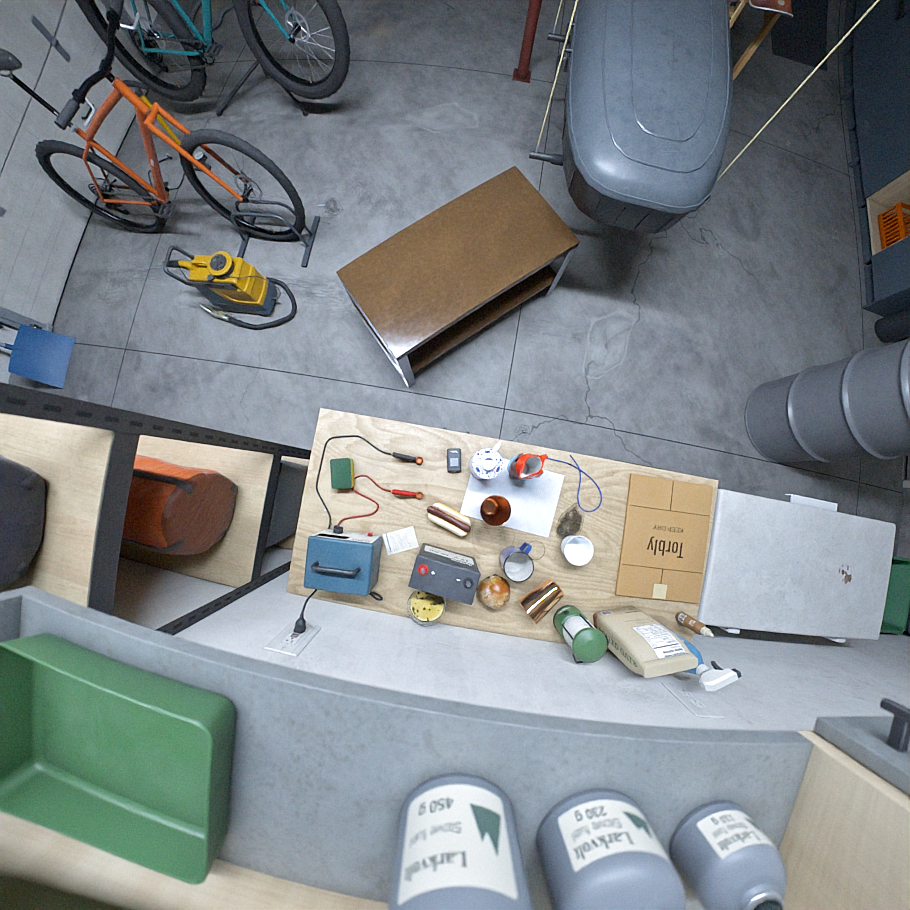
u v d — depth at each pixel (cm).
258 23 194.3
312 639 64.9
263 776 22.7
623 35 87.4
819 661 88.6
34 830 19.5
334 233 183.3
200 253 183.2
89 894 17.3
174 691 21.4
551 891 18.1
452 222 137.2
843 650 99.8
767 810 22.3
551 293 179.0
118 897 17.6
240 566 79.8
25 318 163.1
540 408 177.4
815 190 185.5
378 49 191.5
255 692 23.1
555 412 177.3
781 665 84.1
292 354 179.5
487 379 178.3
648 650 63.5
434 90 189.0
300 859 22.3
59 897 16.8
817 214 184.4
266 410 177.8
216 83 191.0
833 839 18.9
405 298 135.3
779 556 89.1
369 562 72.8
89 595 38.0
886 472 174.9
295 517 116.5
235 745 22.8
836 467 175.2
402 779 22.7
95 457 38.7
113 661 22.5
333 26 129.1
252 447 71.3
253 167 186.3
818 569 88.8
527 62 178.6
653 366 178.5
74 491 38.5
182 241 183.8
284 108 188.9
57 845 19.2
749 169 185.9
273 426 177.3
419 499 85.4
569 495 85.3
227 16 195.3
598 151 96.7
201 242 183.6
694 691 66.0
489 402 177.7
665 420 176.9
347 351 179.4
